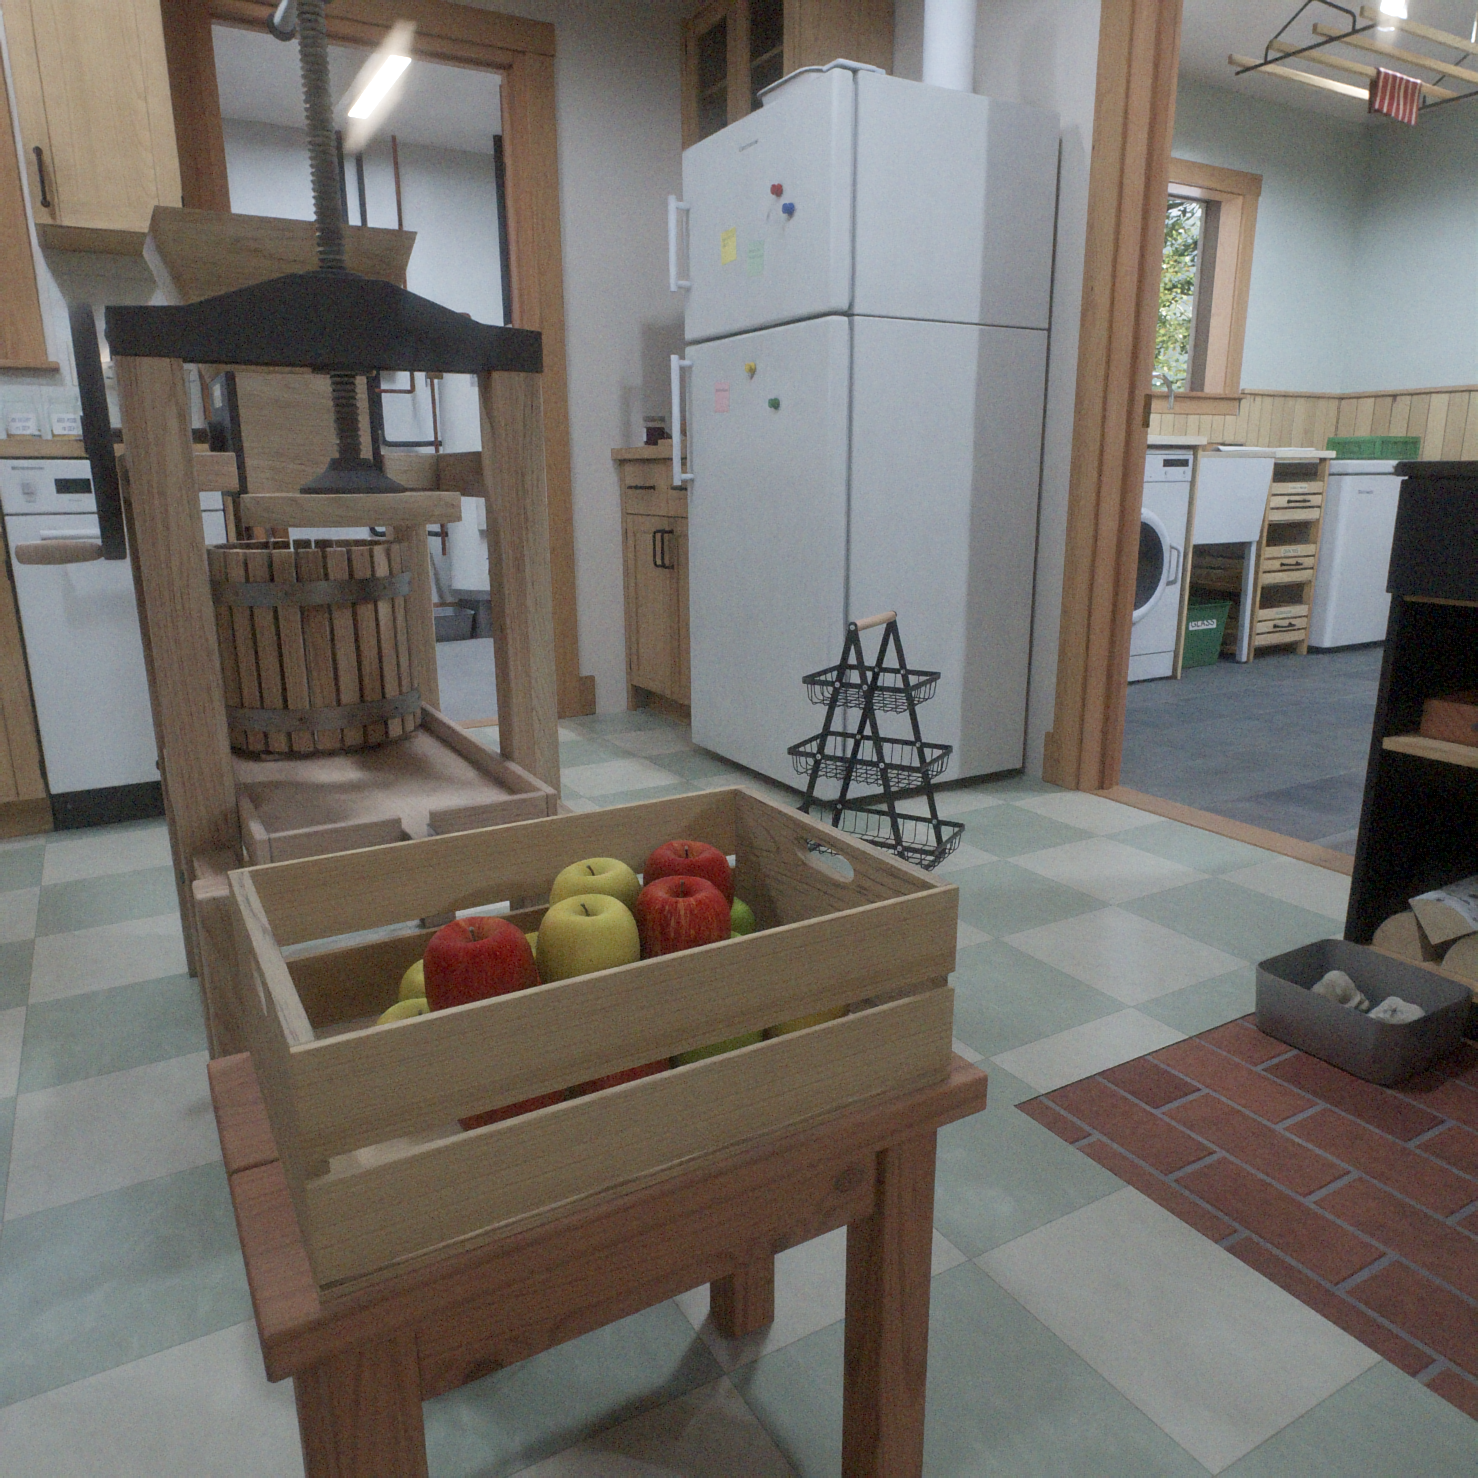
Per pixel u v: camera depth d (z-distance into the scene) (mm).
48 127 2512
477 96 4794
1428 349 5207
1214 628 4674
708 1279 742
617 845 951
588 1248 653
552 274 3456
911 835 2553
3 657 2438
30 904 2177
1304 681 4359
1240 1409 991
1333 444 5181
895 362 2512
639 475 3591
